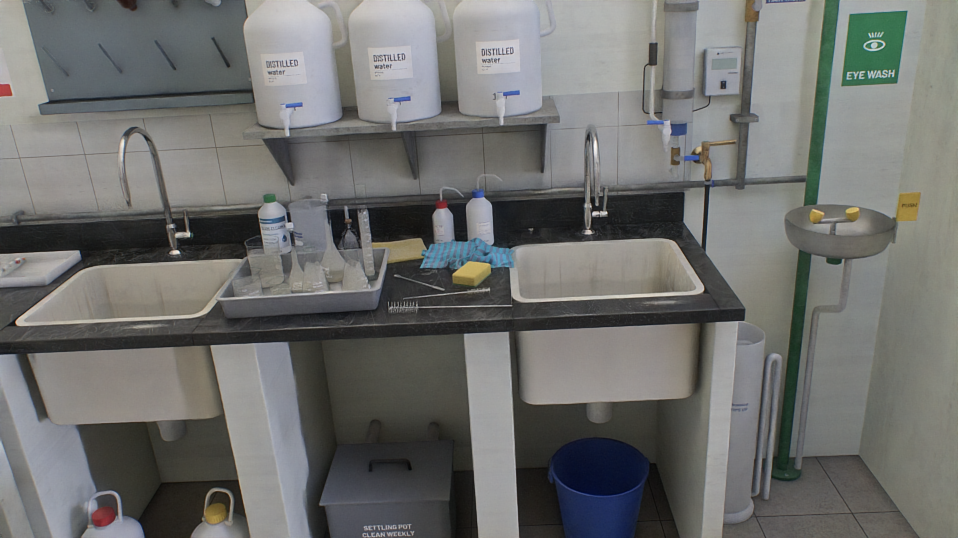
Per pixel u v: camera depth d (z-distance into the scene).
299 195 2.384
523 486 2.660
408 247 2.285
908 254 2.319
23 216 2.377
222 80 2.242
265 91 2.042
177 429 2.259
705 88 2.213
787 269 2.460
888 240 2.029
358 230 2.402
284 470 2.089
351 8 2.178
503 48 1.980
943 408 2.170
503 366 1.909
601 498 2.199
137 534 2.206
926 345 2.243
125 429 2.549
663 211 2.369
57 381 2.001
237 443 2.002
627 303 1.857
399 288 2.020
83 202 2.399
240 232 2.409
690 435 2.176
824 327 2.536
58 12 2.176
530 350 1.954
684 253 2.137
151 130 2.313
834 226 2.145
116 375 1.992
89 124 2.308
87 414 2.040
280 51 1.988
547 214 2.377
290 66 2.003
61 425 2.189
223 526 2.157
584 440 2.450
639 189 2.321
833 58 2.215
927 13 2.155
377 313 1.884
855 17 2.172
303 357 2.336
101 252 2.417
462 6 2.001
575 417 2.675
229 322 1.884
